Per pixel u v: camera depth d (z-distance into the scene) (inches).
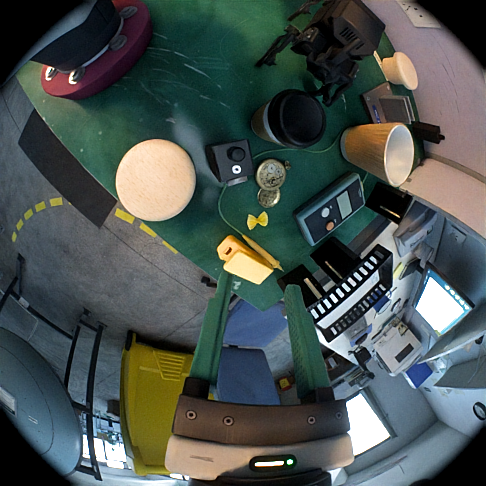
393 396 80.99
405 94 9.17
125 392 37.85
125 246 39.06
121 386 43.55
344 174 12.18
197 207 10.58
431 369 42.17
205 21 4.38
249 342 42.20
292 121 5.63
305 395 3.18
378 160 7.80
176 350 60.78
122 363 52.05
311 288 13.63
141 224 37.89
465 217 8.05
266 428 1.97
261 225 12.56
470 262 14.35
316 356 3.82
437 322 23.14
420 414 51.65
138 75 5.44
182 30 4.46
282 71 7.38
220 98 7.64
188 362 57.01
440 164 11.93
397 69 6.13
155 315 53.32
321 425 2.00
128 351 49.31
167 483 71.50
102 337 51.83
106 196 31.61
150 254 42.41
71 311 41.75
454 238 16.79
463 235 14.38
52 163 21.65
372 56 6.84
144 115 6.90
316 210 11.80
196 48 5.50
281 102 5.11
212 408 2.17
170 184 7.26
